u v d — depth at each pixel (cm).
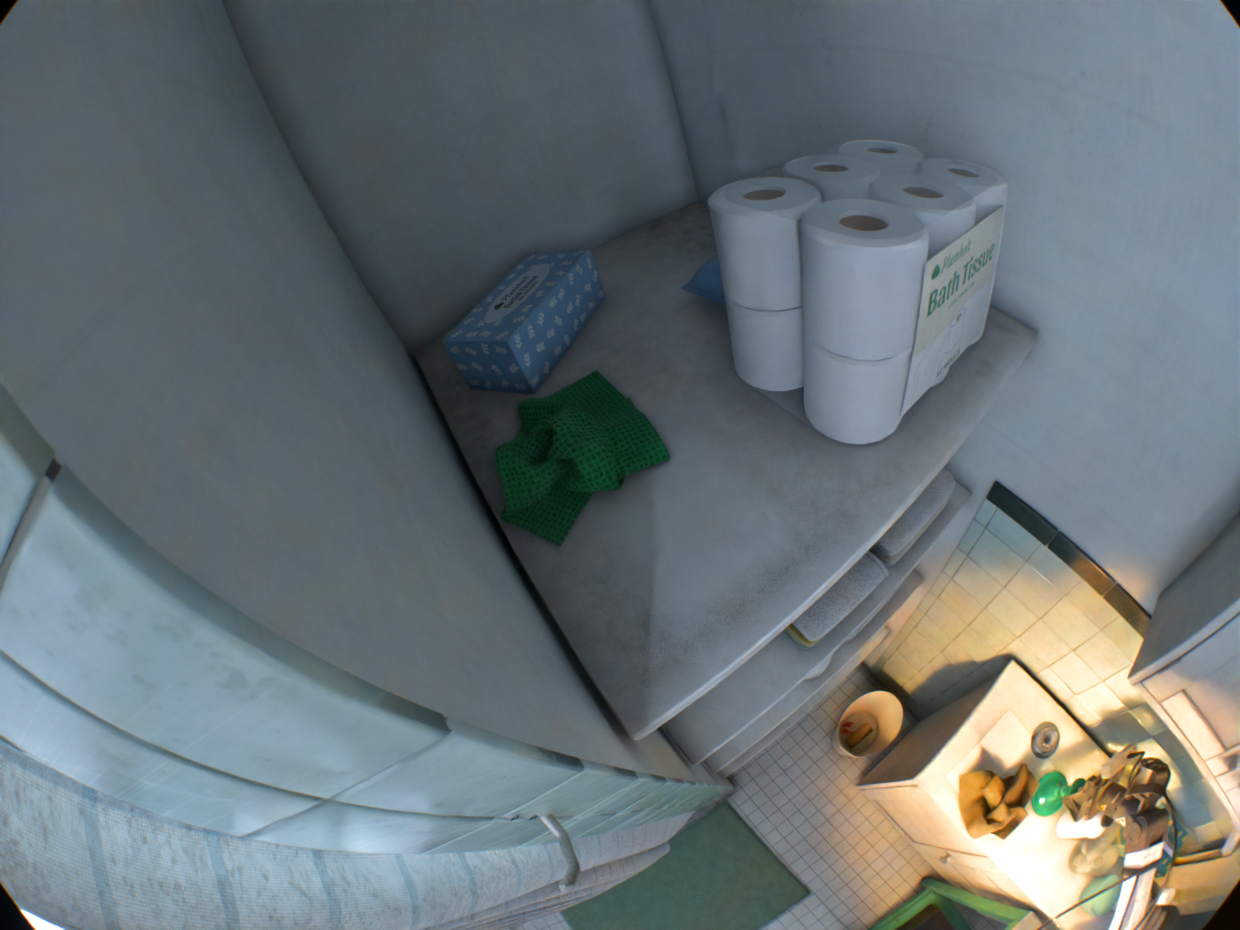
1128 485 37.3
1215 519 22.4
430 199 65.5
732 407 48.8
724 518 40.4
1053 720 57.9
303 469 12.1
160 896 6.6
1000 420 56.9
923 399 42.2
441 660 13.4
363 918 18.4
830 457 41.3
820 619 59.2
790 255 36.3
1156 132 13.6
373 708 8.2
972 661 89.2
